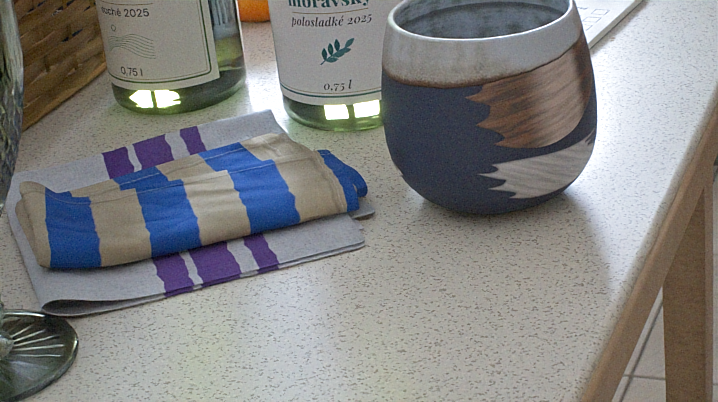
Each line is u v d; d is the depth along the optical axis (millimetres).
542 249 669
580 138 681
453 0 726
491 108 658
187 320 647
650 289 657
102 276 681
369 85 794
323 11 777
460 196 682
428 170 681
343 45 783
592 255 660
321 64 790
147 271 682
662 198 701
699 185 751
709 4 926
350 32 781
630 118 785
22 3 849
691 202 733
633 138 763
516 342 603
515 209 691
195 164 766
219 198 720
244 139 798
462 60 655
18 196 761
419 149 679
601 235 675
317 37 784
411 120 676
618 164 738
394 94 682
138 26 832
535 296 634
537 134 665
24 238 715
